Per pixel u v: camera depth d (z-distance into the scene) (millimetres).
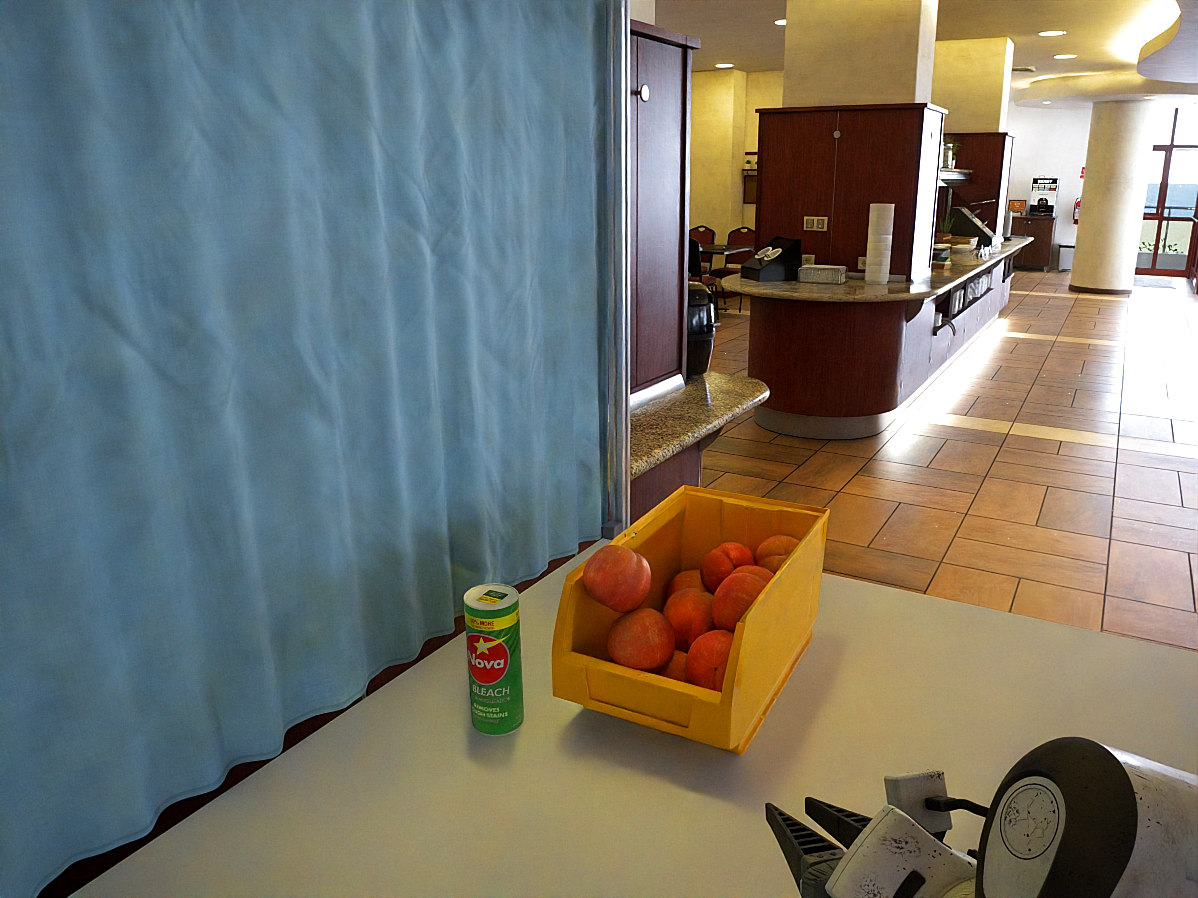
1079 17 6734
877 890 478
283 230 948
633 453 2003
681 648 1135
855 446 5043
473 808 944
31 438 751
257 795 961
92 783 849
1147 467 4634
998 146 7997
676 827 914
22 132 714
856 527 3881
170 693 916
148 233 826
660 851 880
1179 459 4761
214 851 877
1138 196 11219
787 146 5378
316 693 1103
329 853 877
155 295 843
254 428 969
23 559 766
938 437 5203
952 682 1170
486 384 1317
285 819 925
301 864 862
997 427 5401
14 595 769
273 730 1020
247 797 958
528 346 1385
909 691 1152
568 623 1047
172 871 850
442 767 1011
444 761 1022
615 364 1585
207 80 852
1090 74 10425
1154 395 6174
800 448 5014
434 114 1140
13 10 694
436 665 1226
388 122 1069
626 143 1473
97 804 857
